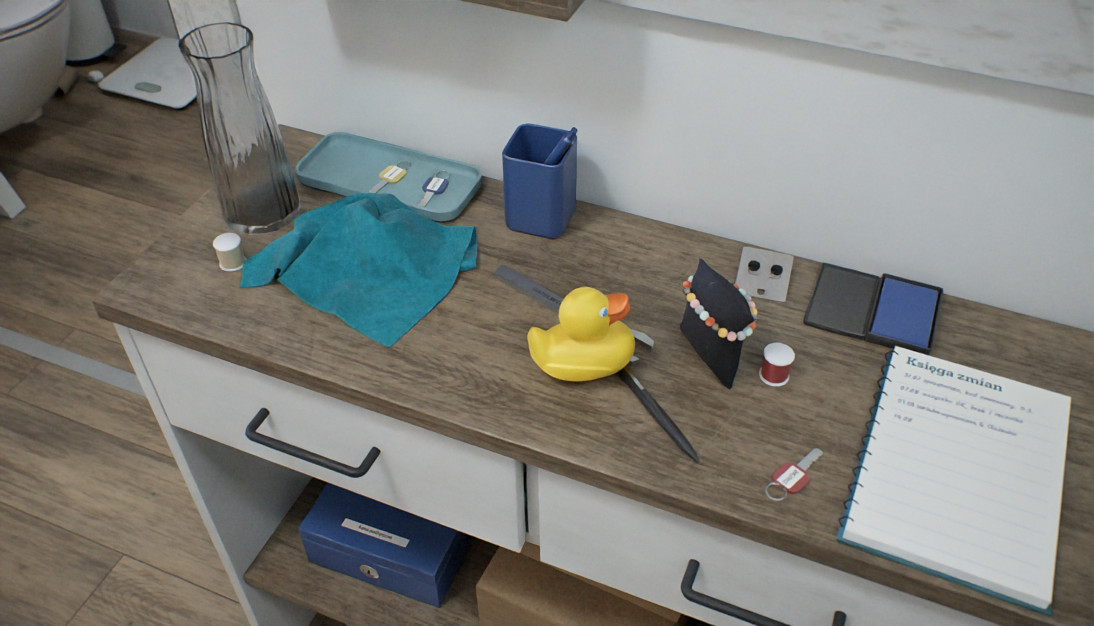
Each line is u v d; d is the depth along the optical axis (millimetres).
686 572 855
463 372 887
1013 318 930
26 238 2283
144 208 2359
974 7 763
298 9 1058
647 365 892
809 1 812
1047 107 810
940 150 873
